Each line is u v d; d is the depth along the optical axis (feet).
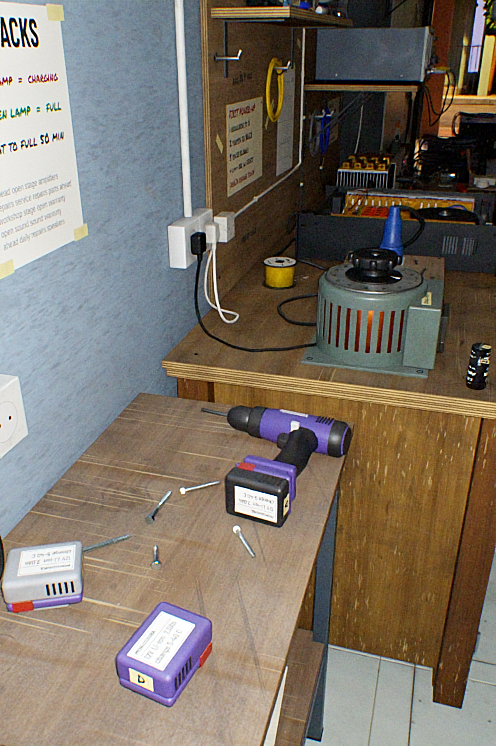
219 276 5.415
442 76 35.284
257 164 6.058
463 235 6.046
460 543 4.566
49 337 3.214
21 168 2.834
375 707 5.215
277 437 3.585
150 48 3.866
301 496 3.245
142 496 3.248
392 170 9.693
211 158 4.902
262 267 6.359
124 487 3.314
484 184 9.619
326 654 4.570
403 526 4.790
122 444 3.671
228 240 5.181
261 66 5.832
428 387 4.125
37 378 3.158
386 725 5.076
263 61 5.872
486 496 4.318
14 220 2.832
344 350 4.364
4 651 2.419
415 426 4.417
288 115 6.981
